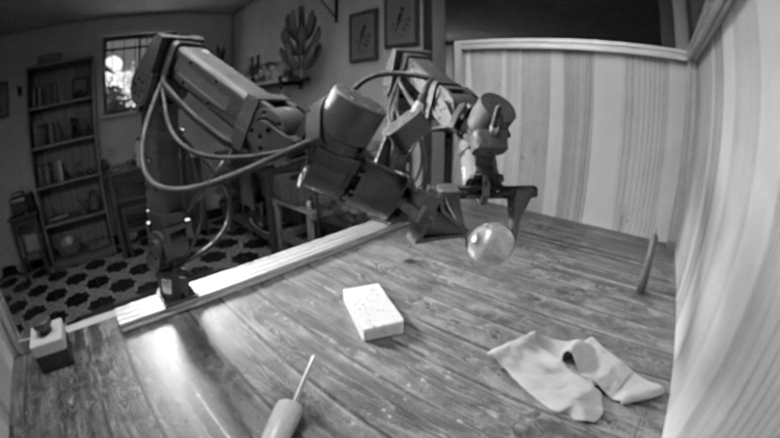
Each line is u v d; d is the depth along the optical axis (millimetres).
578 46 868
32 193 1981
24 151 1950
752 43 197
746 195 236
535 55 994
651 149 819
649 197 850
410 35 1827
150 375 399
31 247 2117
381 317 546
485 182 513
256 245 2959
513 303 614
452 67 5773
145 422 316
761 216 185
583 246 845
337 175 376
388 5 1873
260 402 388
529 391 400
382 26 1961
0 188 1793
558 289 650
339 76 2307
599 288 638
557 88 976
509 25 4088
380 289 631
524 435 333
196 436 317
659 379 368
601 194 956
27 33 1672
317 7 2311
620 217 926
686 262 549
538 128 1052
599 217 974
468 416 373
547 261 773
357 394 415
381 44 2000
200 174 3001
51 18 1722
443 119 593
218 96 395
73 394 315
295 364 466
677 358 376
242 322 555
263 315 580
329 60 2342
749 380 128
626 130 860
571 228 973
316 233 2890
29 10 1370
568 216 1046
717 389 180
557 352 467
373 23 1982
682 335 398
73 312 1698
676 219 783
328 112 350
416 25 1778
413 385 431
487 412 376
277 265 723
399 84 717
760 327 140
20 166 1940
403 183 406
